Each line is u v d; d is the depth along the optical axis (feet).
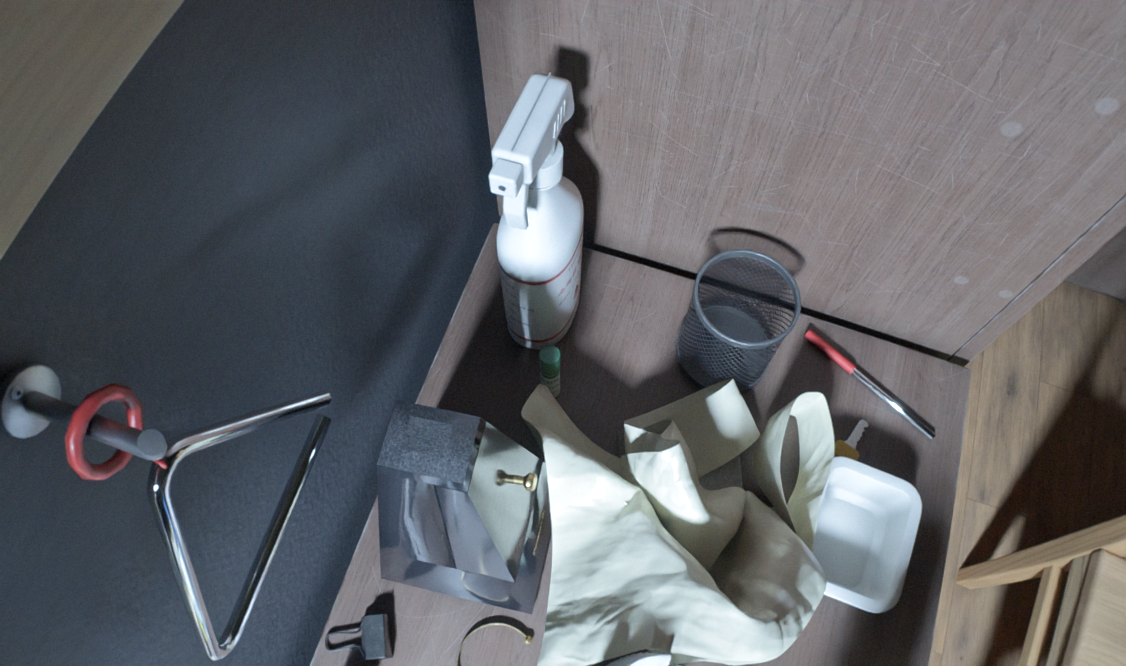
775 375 2.060
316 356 1.452
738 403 1.910
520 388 2.034
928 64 1.294
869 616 1.830
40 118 0.606
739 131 1.625
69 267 0.758
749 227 1.926
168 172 0.869
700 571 1.479
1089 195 1.419
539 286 1.736
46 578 0.854
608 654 1.417
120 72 0.680
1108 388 5.169
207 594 1.279
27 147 0.603
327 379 1.535
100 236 0.791
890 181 1.600
